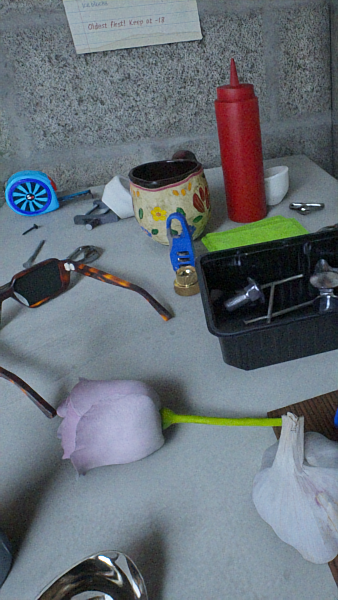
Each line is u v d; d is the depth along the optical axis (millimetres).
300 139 918
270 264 460
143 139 834
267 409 319
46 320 438
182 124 843
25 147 784
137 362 374
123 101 799
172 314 431
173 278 492
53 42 735
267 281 466
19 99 753
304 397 327
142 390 284
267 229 562
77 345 400
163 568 231
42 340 410
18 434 316
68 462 292
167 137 844
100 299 465
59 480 281
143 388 286
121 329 416
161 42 774
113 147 825
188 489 269
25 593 226
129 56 774
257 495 230
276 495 221
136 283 488
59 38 735
